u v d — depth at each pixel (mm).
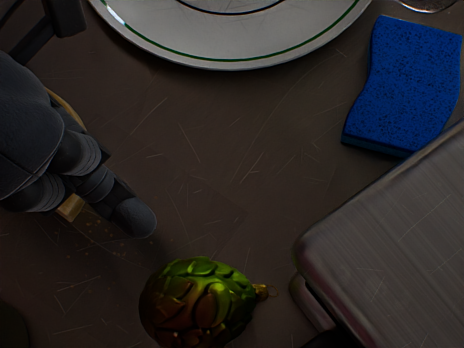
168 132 761
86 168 576
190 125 762
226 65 748
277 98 766
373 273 608
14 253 742
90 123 764
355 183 749
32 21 785
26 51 545
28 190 536
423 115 732
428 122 731
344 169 752
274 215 744
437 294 604
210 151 757
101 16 757
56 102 616
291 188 749
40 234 745
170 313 661
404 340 598
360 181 749
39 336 727
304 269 616
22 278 737
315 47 747
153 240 742
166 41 760
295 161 754
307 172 752
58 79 773
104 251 741
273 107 764
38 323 729
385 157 753
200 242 741
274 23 770
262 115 763
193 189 750
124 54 777
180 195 749
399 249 611
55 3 538
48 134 523
